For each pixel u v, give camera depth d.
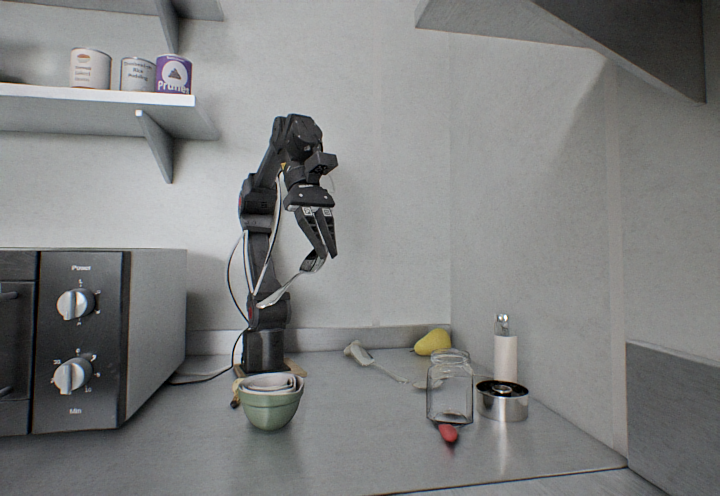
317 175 0.720
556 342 0.685
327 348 1.065
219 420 0.630
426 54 1.189
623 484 0.463
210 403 0.698
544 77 0.730
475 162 1.013
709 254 0.432
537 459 0.518
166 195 1.037
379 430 0.602
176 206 1.040
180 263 0.866
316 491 0.448
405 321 1.133
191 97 0.803
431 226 1.162
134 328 0.617
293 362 0.920
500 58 0.892
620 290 0.550
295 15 1.124
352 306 1.108
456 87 1.139
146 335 0.668
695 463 0.413
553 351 0.693
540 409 0.681
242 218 0.979
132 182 1.023
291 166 0.733
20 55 0.992
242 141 1.079
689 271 0.454
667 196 0.482
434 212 1.166
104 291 0.570
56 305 0.558
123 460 0.508
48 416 0.548
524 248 0.789
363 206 1.129
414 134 1.168
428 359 0.990
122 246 1.011
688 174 0.457
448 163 1.182
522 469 0.495
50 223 0.983
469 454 0.531
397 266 1.137
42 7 1.007
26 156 0.982
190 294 1.034
